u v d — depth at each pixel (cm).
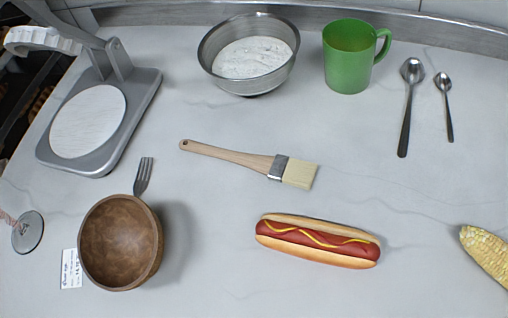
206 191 47.5
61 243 46.2
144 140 54.1
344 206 43.4
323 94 53.7
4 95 91.6
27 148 57.9
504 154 43.4
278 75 49.3
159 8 66.6
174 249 43.6
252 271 40.7
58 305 41.0
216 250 42.7
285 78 51.9
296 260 40.7
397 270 38.1
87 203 49.3
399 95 51.5
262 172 46.9
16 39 37.5
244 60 54.4
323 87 54.5
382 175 44.9
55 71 101.8
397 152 46.0
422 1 52.1
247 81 48.3
